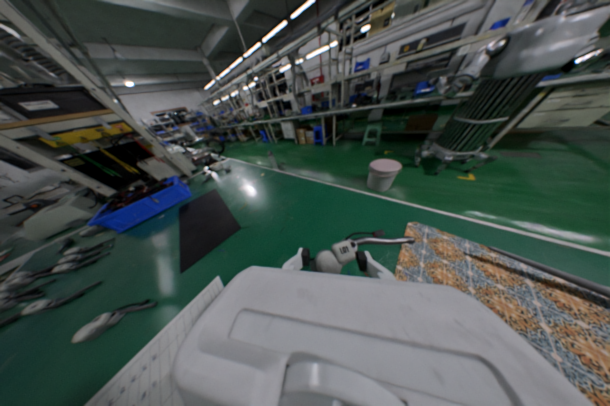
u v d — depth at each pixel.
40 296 0.369
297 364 0.052
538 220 0.904
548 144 1.512
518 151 1.521
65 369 0.235
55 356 0.253
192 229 0.475
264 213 0.468
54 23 2.429
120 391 0.199
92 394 0.204
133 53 3.530
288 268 0.123
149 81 5.369
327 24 1.718
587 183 1.045
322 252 0.140
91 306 0.320
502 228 0.273
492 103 1.001
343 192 0.472
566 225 0.848
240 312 0.082
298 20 4.101
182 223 0.518
